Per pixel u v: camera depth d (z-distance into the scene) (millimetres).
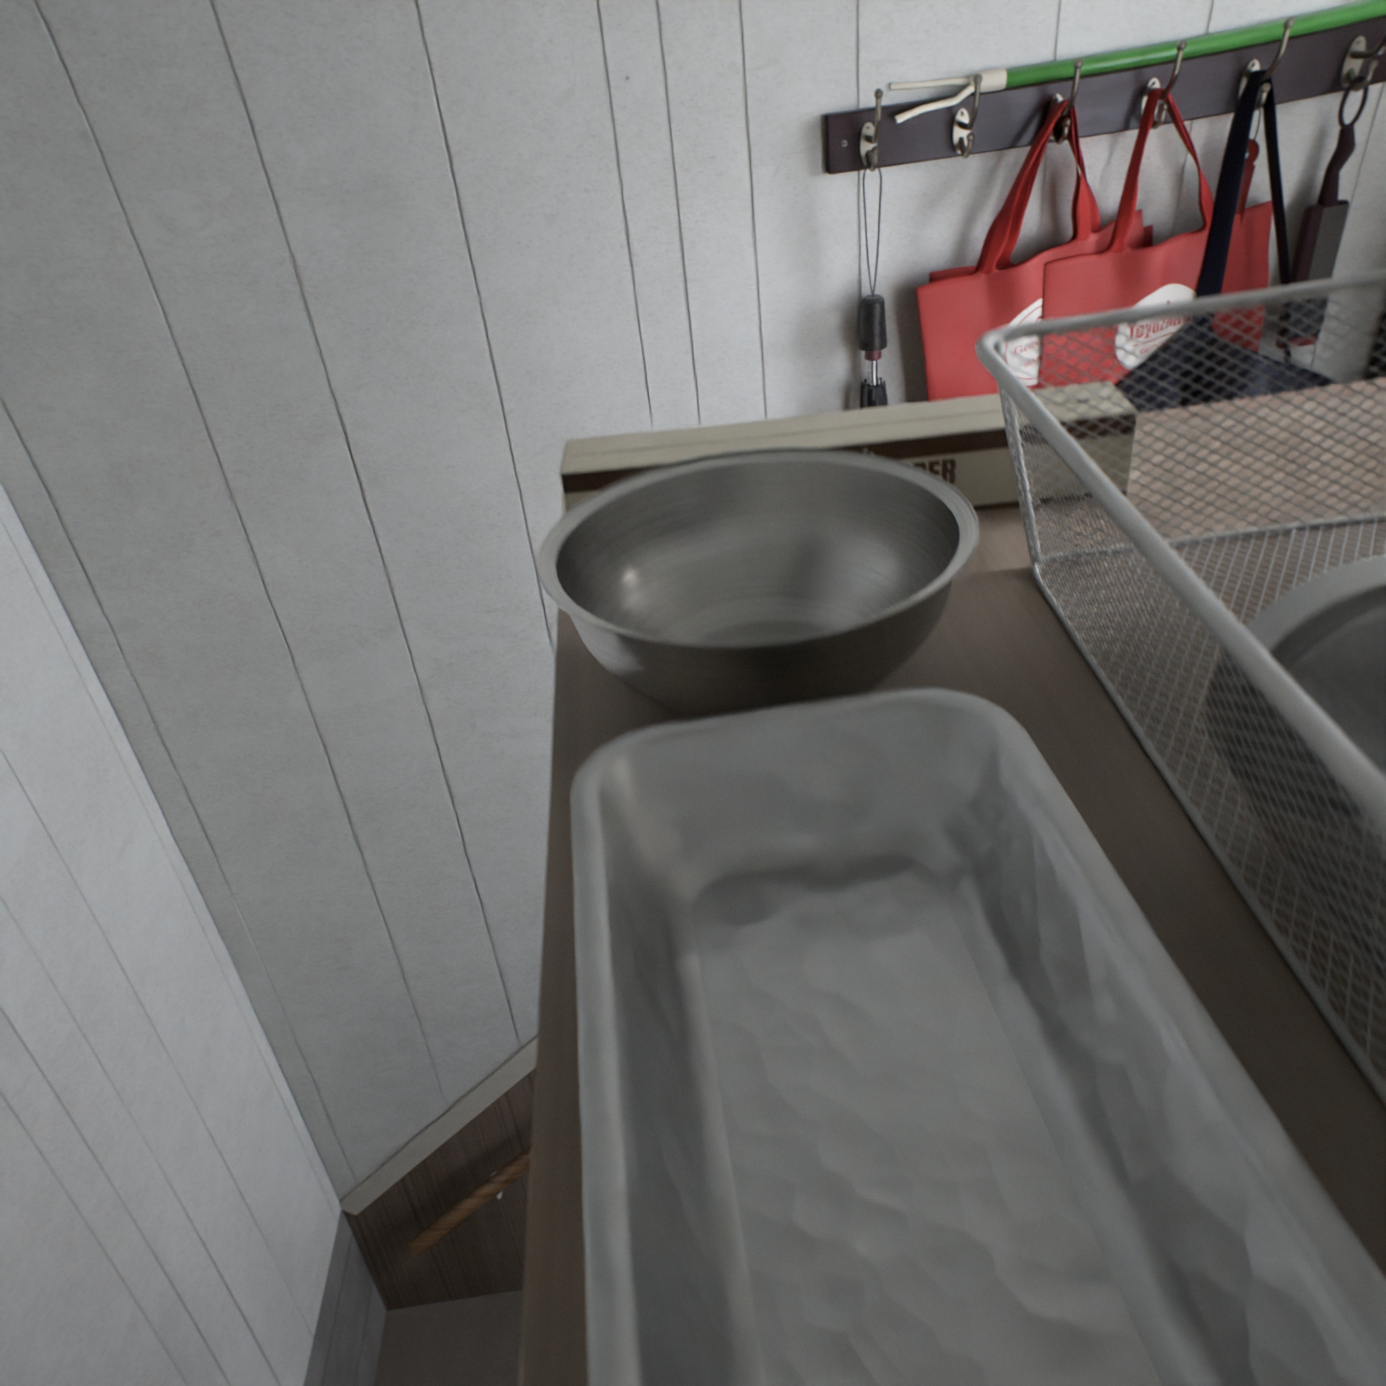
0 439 1708
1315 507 651
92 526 1789
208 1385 2045
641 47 1498
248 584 1861
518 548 1862
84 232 1568
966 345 1673
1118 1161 310
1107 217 1659
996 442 667
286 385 1693
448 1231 2719
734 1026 370
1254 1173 264
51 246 1575
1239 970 388
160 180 1540
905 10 1501
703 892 422
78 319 1626
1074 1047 335
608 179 1576
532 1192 345
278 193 1557
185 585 1854
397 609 1908
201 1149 2091
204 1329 2044
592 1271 256
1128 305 1656
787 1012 372
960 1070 348
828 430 686
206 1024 2164
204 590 1861
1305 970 381
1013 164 1610
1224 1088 279
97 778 1888
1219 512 659
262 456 1748
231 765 2051
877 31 1510
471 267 1625
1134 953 316
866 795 433
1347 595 378
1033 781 380
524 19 1472
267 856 2170
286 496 1785
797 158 1581
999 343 580
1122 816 456
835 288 1678
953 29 1517
